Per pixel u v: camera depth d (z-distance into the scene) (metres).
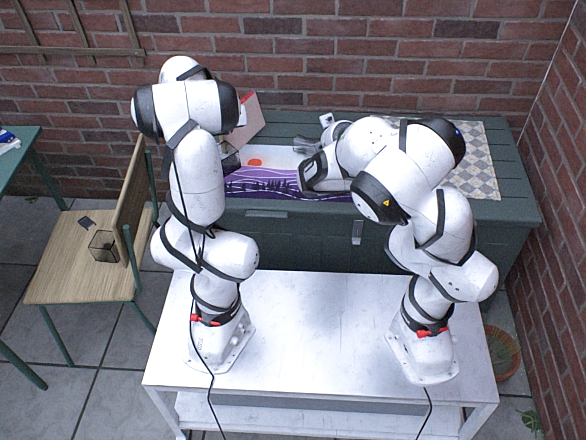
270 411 1.481
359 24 1.640
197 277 1.167
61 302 1.503
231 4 1.622
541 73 1.727
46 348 1.878
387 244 1.091
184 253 1.043
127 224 1.361
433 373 1.212
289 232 1.635
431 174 0.782
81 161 2.240
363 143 0.846
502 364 1.653
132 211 1.409
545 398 1.619
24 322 1.958
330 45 1.706
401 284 1.420
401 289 1.408
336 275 1.446
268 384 1.223
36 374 1.690
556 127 1.631
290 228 1.618
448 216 0.792
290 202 1.551
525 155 1.880
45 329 1.934
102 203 2.407
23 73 1.897
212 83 0.959
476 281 0.984
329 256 1.713
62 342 1.705
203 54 1.775
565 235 1.537
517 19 1.589
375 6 1.590
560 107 1.604
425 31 1.641
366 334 1.312
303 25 1.661
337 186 1.178
